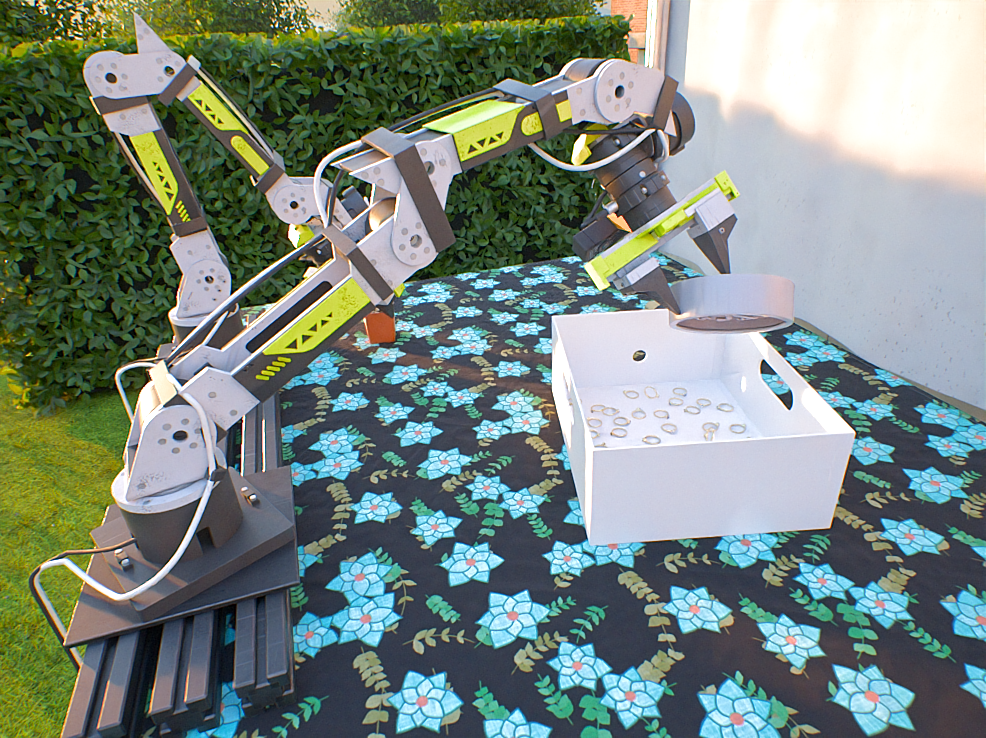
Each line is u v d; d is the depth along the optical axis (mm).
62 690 1371
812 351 1002
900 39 834
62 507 1921
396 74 2366
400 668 534
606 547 647
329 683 525
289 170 2347
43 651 1462
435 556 646
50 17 8509
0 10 7741
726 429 817
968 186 781
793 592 586
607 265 664
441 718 494
